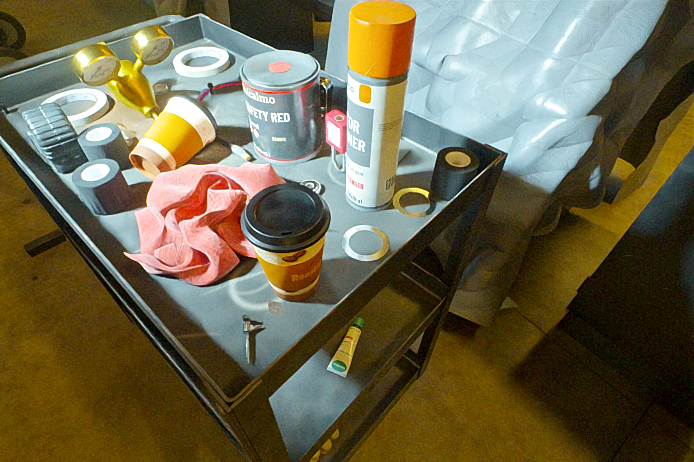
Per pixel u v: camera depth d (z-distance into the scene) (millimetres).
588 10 822
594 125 904
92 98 718
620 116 1013
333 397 690
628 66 933
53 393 1177
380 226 519
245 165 544
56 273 1466
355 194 523
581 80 865
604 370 1229
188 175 511
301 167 598
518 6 971
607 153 1043
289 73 535
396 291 836
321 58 2630
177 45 863
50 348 1271
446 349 1273
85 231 511
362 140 457
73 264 1494
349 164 500
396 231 513
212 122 586
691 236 842
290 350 353
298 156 595
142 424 1121
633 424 1125
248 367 392
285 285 410
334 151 577
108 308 1369
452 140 585
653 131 1671
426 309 807
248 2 2227
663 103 1607
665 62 1019
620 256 986
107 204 517
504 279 1135
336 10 1293
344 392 696
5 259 1508
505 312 1364
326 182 576
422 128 611
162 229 504
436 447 1084
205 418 1132
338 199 552
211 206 481
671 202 842
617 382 1205
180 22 843
